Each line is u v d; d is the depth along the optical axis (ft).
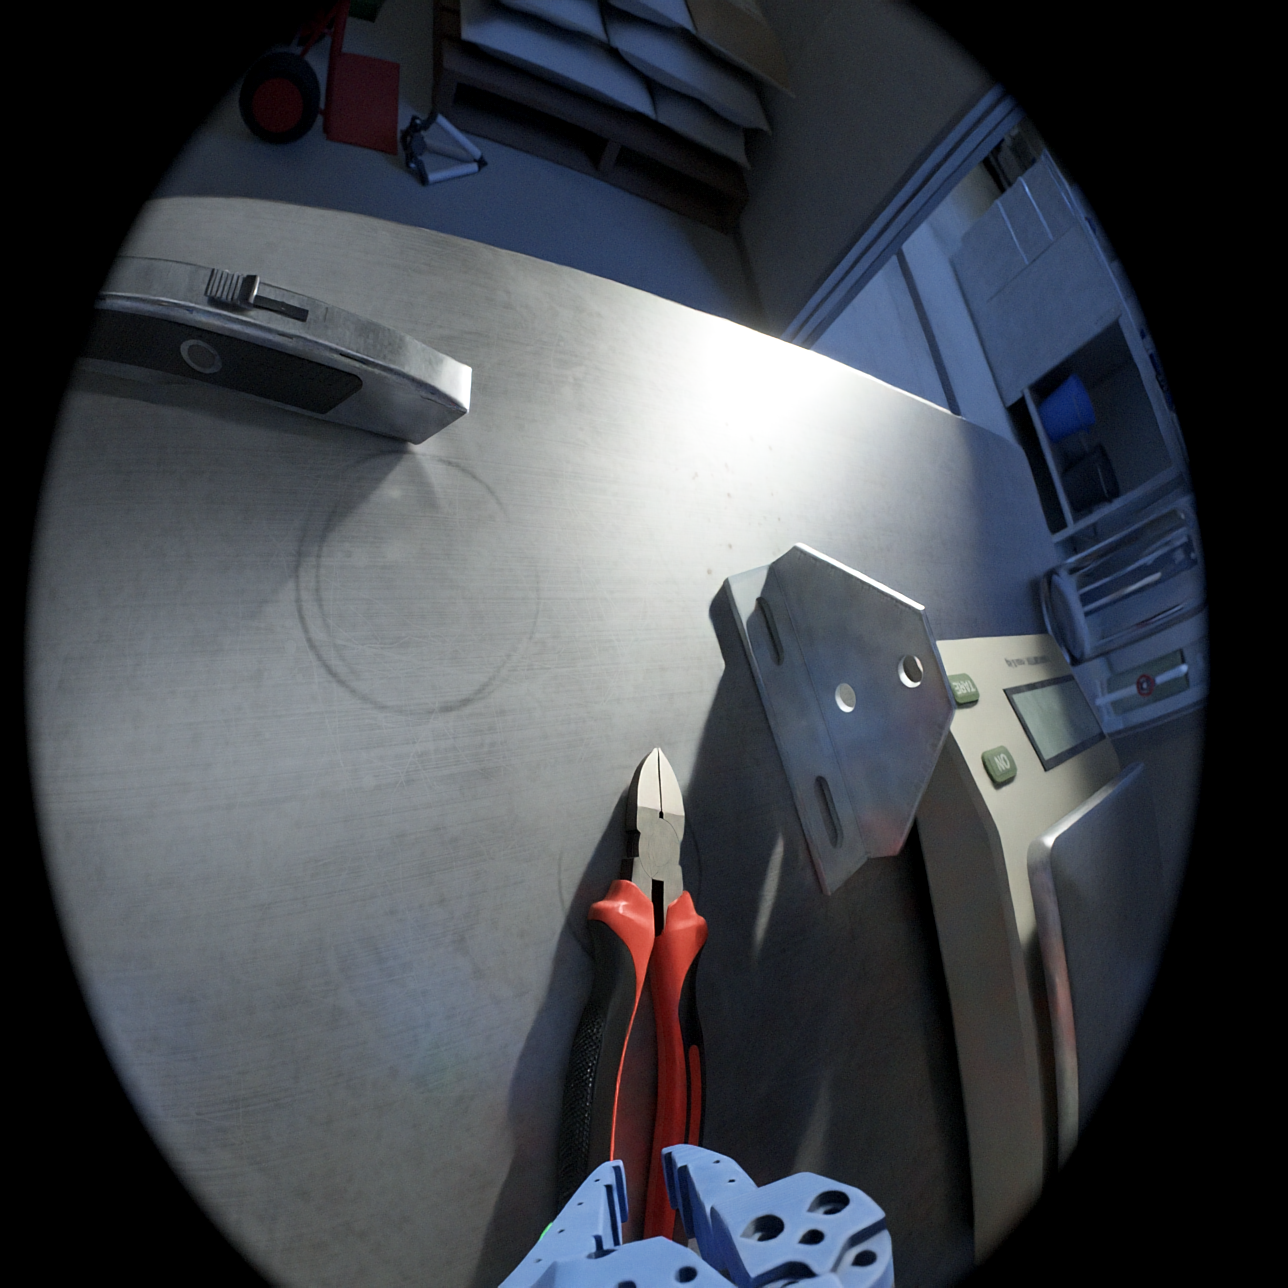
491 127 4.927
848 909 0.817
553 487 0.742
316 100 3.645
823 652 0.843
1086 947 0.712
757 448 0.976
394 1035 0.500
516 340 0.773
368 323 0.549
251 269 0.605
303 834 0.505
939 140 4.060
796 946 0.753
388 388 0.570
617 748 0.693
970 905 0.803
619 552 0.769
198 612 0.502
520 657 0.659
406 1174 0.472
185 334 0.468
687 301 5.753
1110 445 9.605
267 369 0.523
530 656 0.665
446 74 4.328
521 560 0.691
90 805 0.417
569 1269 0.211
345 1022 0.483
